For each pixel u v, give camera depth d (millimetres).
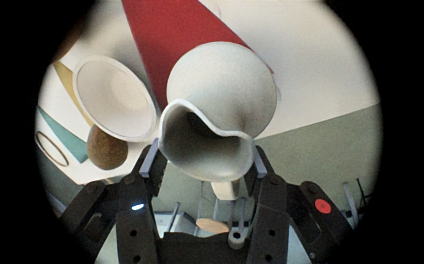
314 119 194
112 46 191
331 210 61
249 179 94
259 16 139
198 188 1847
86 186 69
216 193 114
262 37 151
